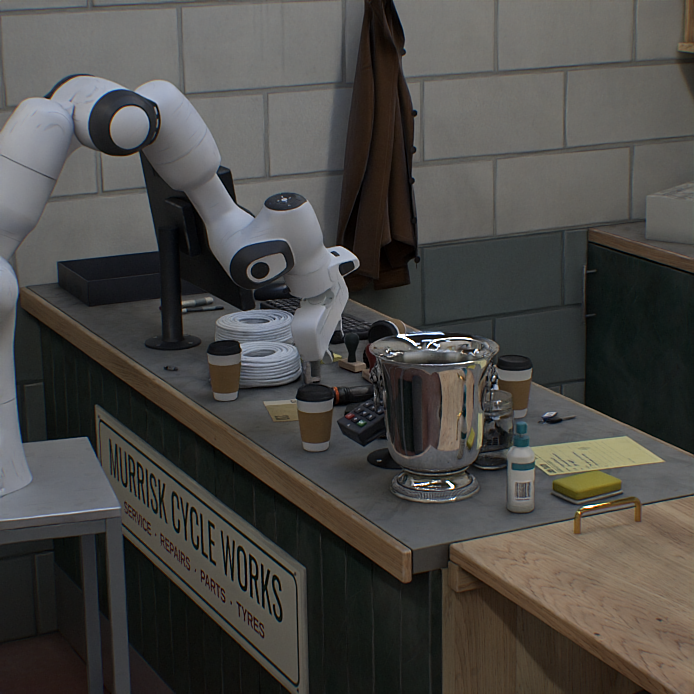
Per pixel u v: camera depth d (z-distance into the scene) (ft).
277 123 15.008
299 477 9.700
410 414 9.145
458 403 9.115
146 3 14.269
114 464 13.019
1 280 8.795
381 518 9.067
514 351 16.591
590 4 16.113
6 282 8.814
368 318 13.116
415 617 8.926
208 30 14.552
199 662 11.969
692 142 16.961
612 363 16.530
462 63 15.666
